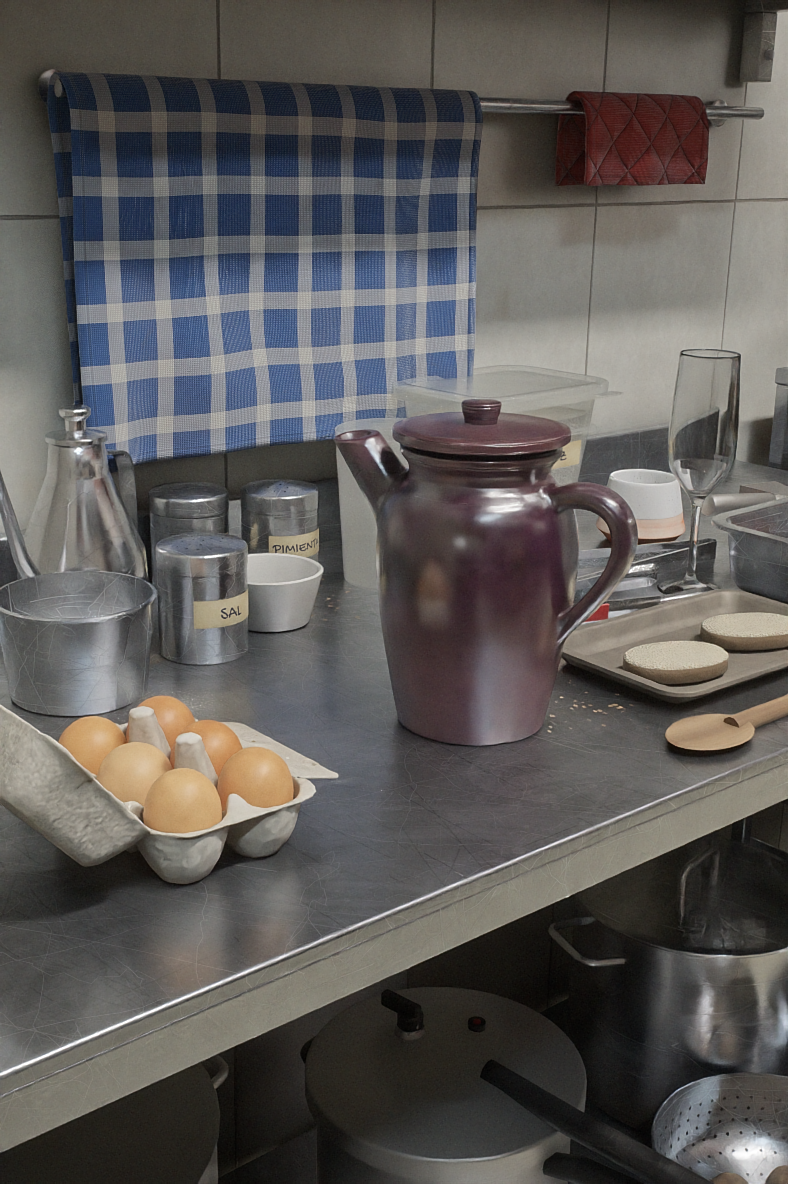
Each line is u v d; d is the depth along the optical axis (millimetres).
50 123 1147
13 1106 635
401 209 1350
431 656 946
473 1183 1302
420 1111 1324
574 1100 1359
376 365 1370
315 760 944
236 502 1369
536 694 970
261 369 1290
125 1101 1159
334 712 1023
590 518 1559
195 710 1022
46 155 1189
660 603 1234
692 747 958
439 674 949
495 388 1382
